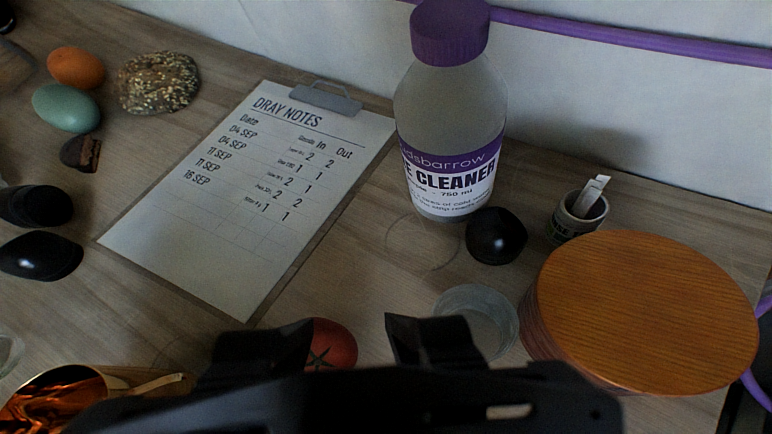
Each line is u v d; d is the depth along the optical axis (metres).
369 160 0.440
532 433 0.110
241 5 0.498
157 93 0.519
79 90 0.513
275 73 0.545
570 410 0.110
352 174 0.433
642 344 0.229
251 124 0.495
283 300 0.375
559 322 0.241
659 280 0.246
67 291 0.415
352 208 0.416
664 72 0.294
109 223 0.448
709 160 0.339
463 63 0.227
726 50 0.253
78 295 0.411
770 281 0.434
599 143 0.381
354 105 0.477
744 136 0.308
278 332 0.153
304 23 0.460
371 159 0.440
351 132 0.465
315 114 0.488
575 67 0.325
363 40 0.430
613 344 0.231
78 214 0.465
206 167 0.469
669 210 0.365
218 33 0.587
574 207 0.321
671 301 0.239
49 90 0.492
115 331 0.384
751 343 0.223
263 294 0.376
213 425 0.102
